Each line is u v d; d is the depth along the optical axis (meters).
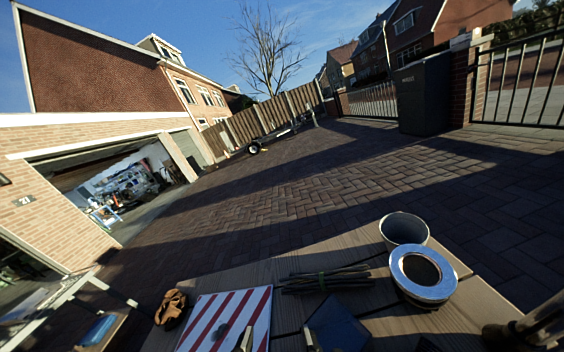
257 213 1.851
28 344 1.145
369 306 0.264
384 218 0.342
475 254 0.639
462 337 0.181
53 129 2.121
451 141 1.524
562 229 0.547
